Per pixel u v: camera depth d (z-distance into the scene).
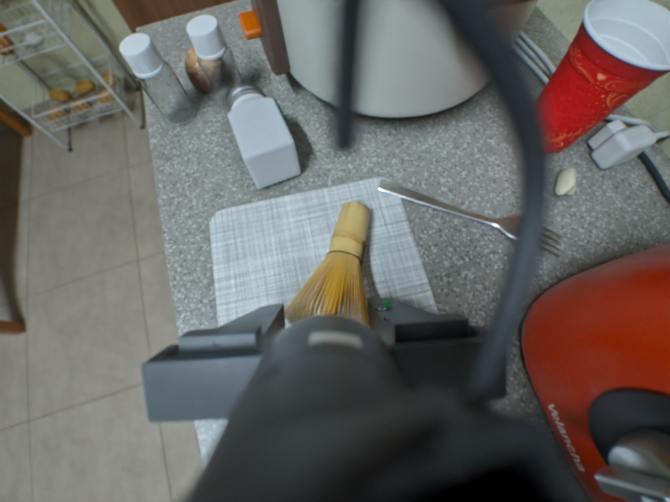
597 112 0.227
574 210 0.265
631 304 0.145
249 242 0.261
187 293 0.249
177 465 0.943
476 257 0.253
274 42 0.247
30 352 1.071
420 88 0.235
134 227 1.231
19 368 1.052
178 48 0.349
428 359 0.116
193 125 0.309
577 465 0.180
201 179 0.286
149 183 1.299
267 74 0.330
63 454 0.957
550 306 0.197
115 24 1.222
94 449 0.961
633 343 0.138
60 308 1.124
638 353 0.135
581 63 0.207
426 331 0.127
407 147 0.292
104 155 1.359
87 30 1.204
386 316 0.161
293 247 0.258
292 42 0.241
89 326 1.098
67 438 0.973
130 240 1.211
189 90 0.326
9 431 0.982
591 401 0.158
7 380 1.039
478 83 0.255
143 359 1.055
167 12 1.108
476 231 0.261
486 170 0.281
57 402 1.012
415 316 0.136
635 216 0.262
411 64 0.214
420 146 0.292
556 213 0.265
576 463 0.181
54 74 1.307
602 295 0.162
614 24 0.217
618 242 0.254
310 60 0.241
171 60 0.343
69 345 1.077
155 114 0.316
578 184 0.274
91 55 1.295
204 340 0.124
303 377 0.063
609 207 0.266
